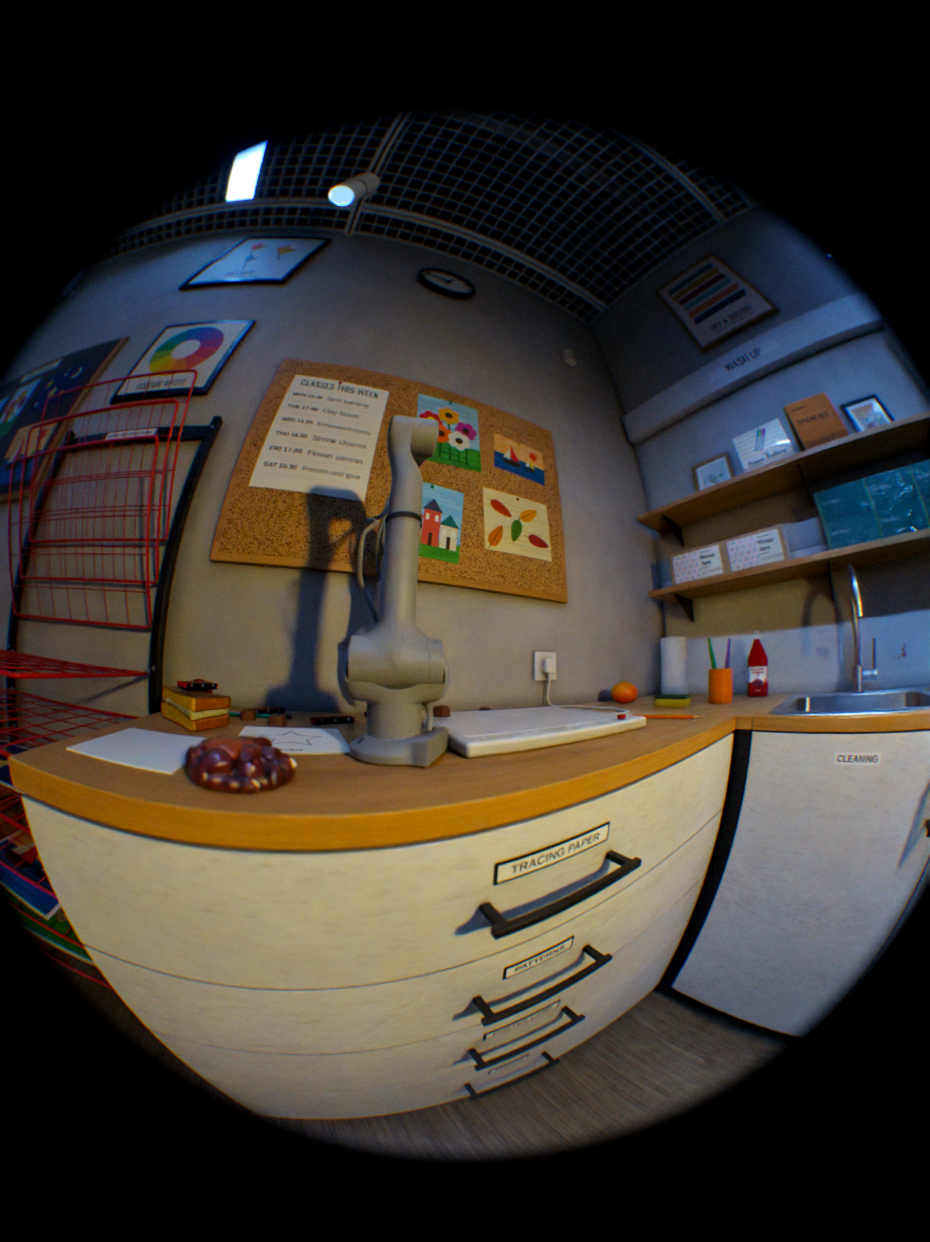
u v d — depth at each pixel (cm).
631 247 74.0
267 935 13.9
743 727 46.8
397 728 33.0
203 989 8.9
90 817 9.2
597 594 107.1
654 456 126.7
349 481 71.0
